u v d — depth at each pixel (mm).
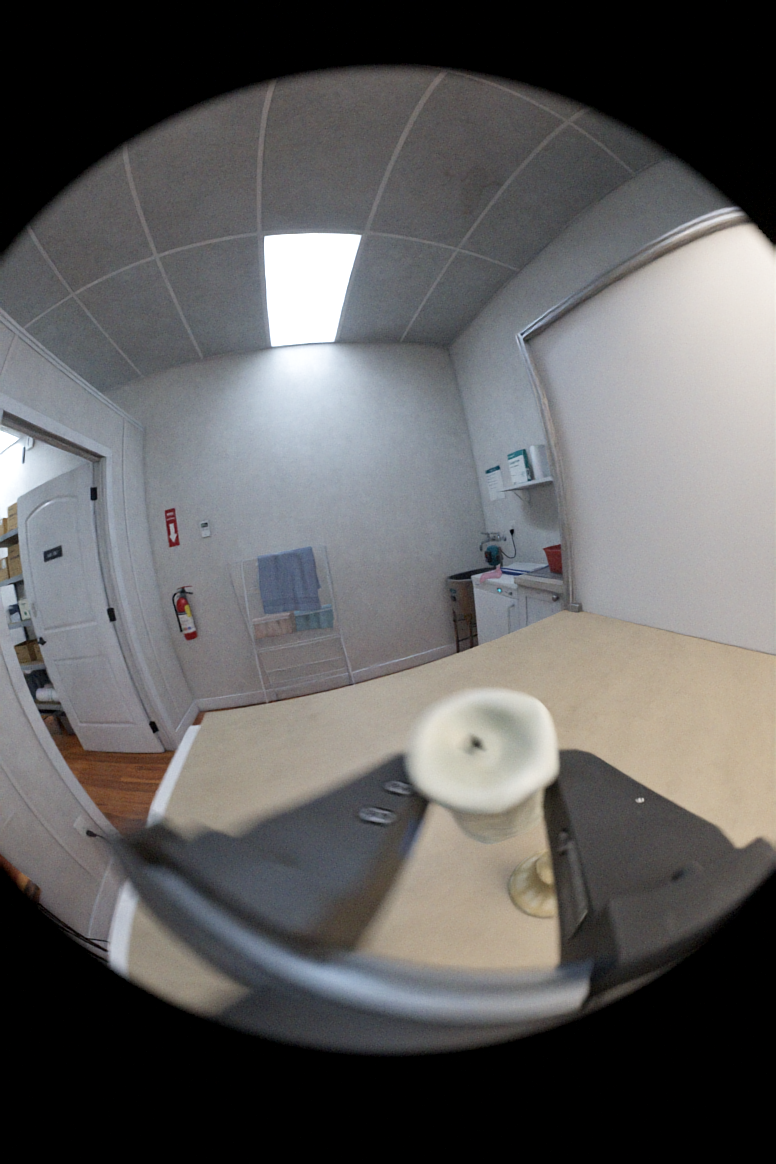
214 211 510
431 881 167
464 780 66
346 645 2313
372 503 2305
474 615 2651
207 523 1914
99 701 1175
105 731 1174
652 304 301
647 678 378
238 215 600
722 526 335
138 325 1040
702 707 241
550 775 57
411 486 2392
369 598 2346
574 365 598
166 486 1803
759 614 252
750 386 180
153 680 1439
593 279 384
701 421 325
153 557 1805
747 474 253
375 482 2301
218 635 2002
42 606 1008
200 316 1270
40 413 539
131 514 1529
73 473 1064
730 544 321
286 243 907
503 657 637
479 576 1892
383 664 2403
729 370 212
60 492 1035
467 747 61
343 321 1824
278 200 586
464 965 64
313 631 2229
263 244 863
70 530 1092
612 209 409
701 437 338
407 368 2312
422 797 73
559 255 921
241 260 932
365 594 2335
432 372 2385
